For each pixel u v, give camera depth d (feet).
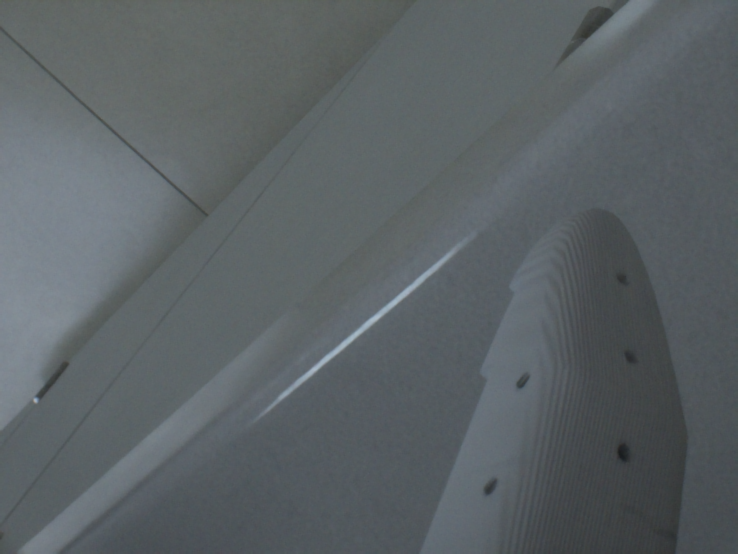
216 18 4.449
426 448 0.909
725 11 0.713
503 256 0.822
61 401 3.501
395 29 3.526
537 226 0.806
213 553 1.027
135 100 4.699
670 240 0.781
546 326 0.447
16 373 5.514
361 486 0.944
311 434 0.937
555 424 0.416
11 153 4.993
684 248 0.781
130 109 4.722
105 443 2.035
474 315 0.848
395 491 0.936
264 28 4.406
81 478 1.956
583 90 0.783
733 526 0.857
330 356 0.901
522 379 0.439
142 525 1.040
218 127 4.633
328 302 0.949
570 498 0.405
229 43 4.474
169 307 2.904
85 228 5.031
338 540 0.976
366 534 0.964
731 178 0.752
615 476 0.416
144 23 4.549
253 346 1.076
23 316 5.349
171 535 1.034
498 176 0.812
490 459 0.424
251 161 4.650
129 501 1.041
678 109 0.745
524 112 0.880
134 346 2.902
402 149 1.771
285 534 0.991
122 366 2.781
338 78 4.398
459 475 0.433
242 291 2.047
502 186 0.807
